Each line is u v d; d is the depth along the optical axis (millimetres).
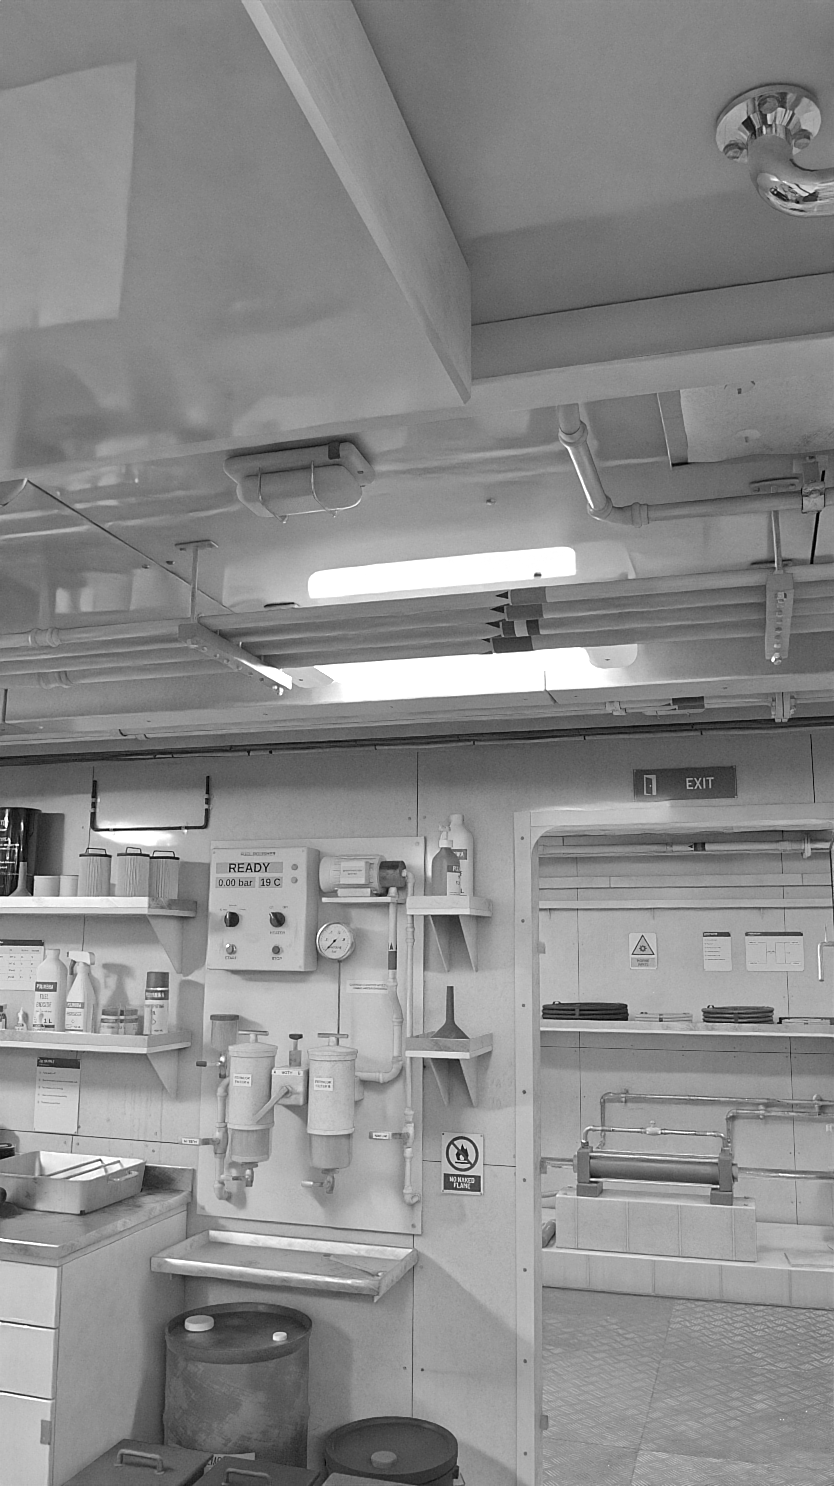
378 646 1751
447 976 2954
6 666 1928
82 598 1926
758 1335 4493
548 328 1042
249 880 3054
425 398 942
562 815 2937
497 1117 2848
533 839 2947
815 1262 4936
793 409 1169
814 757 2782
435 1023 2941
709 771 2849
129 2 537
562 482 1432
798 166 766
